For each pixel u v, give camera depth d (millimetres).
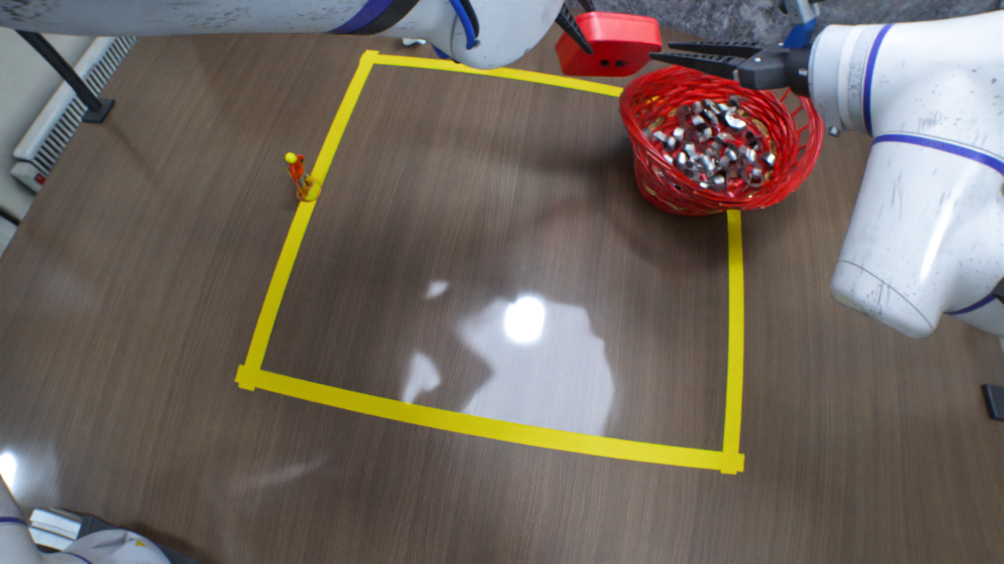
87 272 737
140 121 863
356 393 684
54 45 1018
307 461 647
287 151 831
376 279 747
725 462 659
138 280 734
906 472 647
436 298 739
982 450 662
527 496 641
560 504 638
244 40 946
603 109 885
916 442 666
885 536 610
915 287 297
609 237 785
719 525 626
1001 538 612
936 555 599
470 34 263
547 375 702
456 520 626
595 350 717
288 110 867
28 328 693
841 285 347
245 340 706
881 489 638
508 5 272
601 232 788
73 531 546
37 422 635
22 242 755
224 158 826
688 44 535
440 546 613
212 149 833
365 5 216
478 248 771
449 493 639
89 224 772
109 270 739
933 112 287
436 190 807
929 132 288
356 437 662
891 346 731
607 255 774
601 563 608
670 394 696
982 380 710
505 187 813
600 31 561
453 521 626
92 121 859
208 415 662
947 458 656
